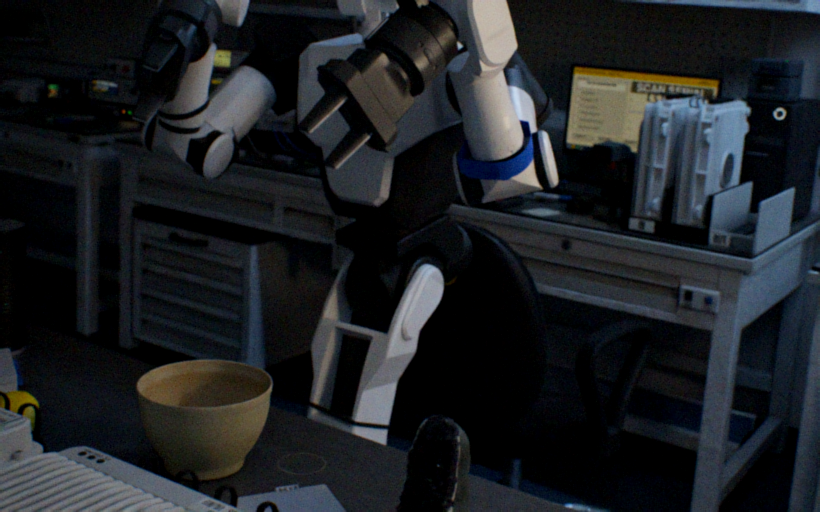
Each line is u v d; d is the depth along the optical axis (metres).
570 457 3.378
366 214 1.752
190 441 1.192
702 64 3.445
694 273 2.709
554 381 2.761
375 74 1.157
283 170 3.424
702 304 2.687
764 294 2.887
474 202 1.394
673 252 2.716
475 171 1.343
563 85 3.729
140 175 3.810
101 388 1.494
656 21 3.512
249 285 3.568
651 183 2.774
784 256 3.017
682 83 3.245
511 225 2.972
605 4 3.604
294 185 3.417
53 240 4.939
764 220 2.659
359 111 1.160
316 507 1.138
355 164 1.707
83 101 4.621
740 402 3.580
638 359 2.576
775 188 2.951
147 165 3.788
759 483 3.280
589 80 3.395
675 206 2.770
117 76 4.423
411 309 1.769
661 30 3.506
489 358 2.336
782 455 3.505
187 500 1.010
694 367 3.523
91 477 1.025
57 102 4.542
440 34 1.187
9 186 5.518
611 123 3.370
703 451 2.757
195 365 1.329
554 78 3.744
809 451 2.603
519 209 3.024
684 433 3.208
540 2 3.737
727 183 2.825
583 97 3.410
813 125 3.118
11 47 5.414
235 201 3.589
